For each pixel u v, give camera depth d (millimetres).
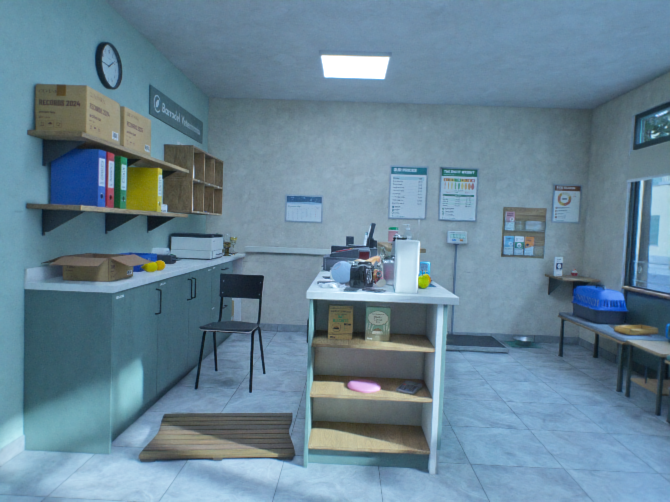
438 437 2441
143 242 3924
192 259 4413
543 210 5477
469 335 5500
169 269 3418
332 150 5523
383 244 4605
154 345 3061
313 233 5572
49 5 2611
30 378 2515
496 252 5525
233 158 5558
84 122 2506
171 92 4398
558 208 5477
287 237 5583
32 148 2518
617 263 4803
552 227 5495
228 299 4932
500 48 3748
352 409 2769
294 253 5589
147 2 3189
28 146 2486
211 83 4986
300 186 5552
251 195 5572
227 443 2619
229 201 5582
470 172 5486
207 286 4172
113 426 2553
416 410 2760
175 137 4541
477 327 5571
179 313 3497
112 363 2515
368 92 5096
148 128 3269
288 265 5597
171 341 3358
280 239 5586
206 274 4129
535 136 5454
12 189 2381
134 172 3466
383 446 2480
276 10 3235
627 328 3909
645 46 3602
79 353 2501
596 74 4261
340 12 3228
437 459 2444
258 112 5526
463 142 5479
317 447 2462
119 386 2604
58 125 2508
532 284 5531
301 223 5571
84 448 2524
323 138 5519
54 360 2507
